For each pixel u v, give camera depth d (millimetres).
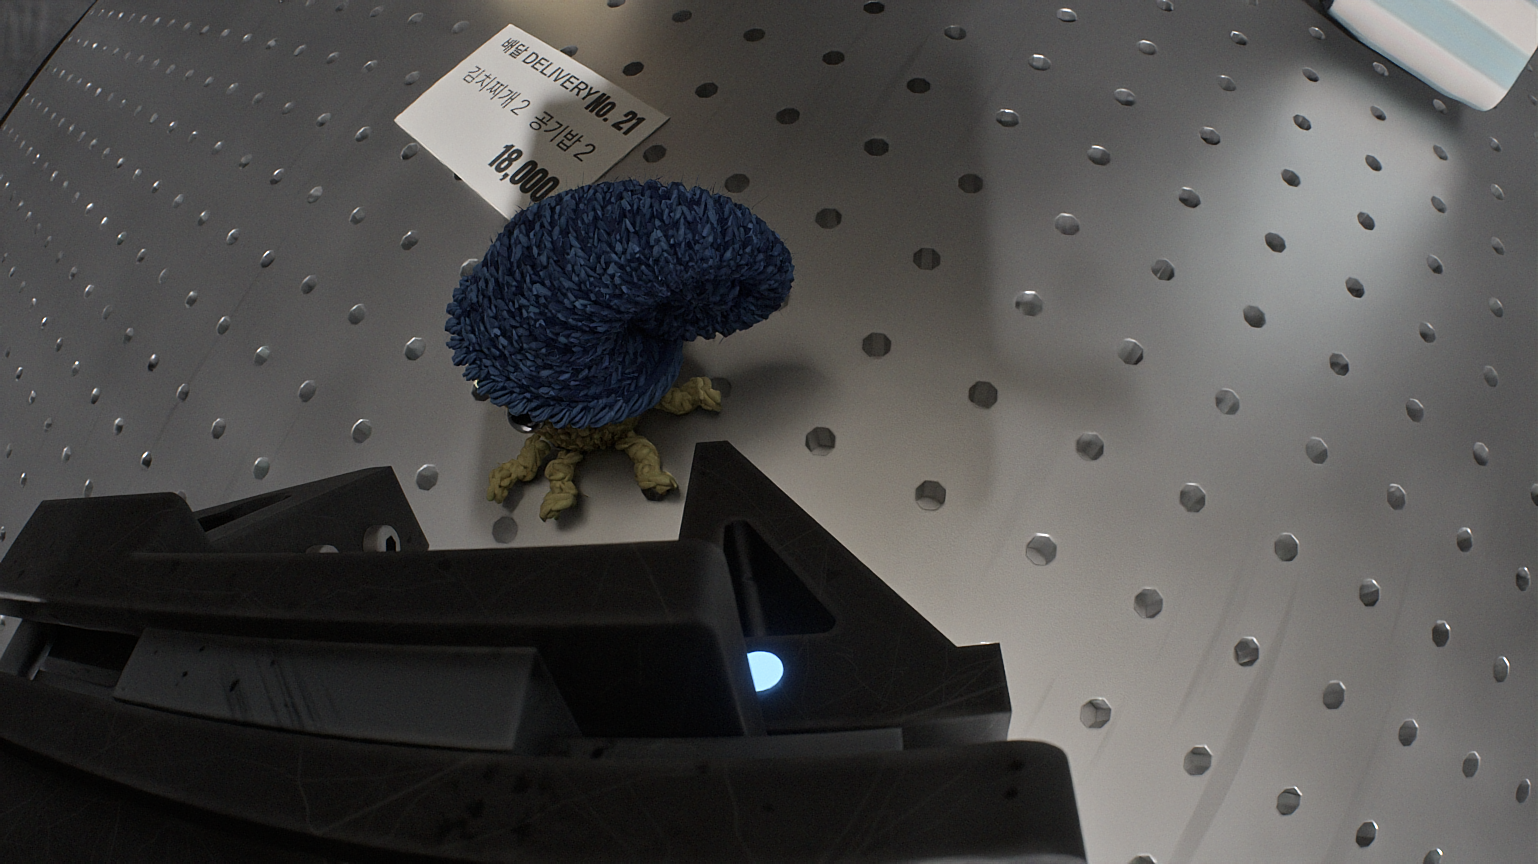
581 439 172
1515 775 129
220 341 210
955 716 70
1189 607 158
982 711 70
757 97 213
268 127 241
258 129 242
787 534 92
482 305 137
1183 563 161
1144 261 185
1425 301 173
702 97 222
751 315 160
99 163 261
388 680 50
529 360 138
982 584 165
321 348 203
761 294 153
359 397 196
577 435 169
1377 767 139
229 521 88
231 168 237
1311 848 136
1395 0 164
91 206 253
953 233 192
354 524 101
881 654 77
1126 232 188
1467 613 146
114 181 253
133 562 58
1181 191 192
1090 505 168
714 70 218
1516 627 142
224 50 269
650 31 227
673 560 54
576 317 132
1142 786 147
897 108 207
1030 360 180
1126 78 204
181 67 273
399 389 195
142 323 219
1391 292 175
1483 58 155
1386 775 138
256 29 269
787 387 183
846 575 86
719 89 215
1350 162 189
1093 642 158
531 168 212
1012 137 200
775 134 208
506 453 186
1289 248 182
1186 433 170
